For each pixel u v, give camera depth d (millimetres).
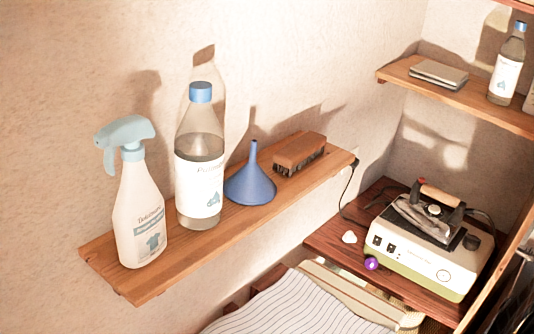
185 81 746
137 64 649
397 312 1222
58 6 499
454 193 1686
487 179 1567
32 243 629
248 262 1243
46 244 654
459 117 1549
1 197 552
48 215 635
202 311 1166
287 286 1283
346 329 1161
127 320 915
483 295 1101
